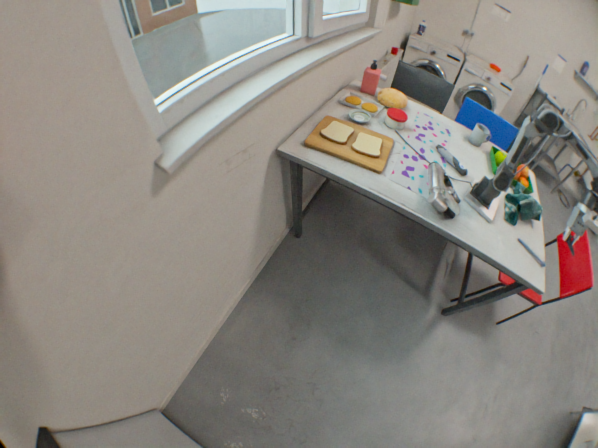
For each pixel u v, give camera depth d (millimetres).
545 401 672
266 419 879
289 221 1412
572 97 1109
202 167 537
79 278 299
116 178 325
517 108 1827
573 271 586
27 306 170
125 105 274
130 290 457
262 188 892
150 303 549
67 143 204
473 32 1504
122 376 486
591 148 1223
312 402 942
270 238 1249
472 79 1627
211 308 954
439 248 1416
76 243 279
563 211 1664
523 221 665
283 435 832
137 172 366
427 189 716
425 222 662
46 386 178
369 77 949
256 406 916
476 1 1193
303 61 636
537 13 767
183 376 928
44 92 127
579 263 559
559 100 1293
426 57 1739
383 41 1305
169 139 426
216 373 996
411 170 758
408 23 1710
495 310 1165
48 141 169
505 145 1049
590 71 660
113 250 374
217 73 482
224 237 800
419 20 1797
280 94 672
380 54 1401
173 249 568
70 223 256
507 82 1387
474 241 617
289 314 1194
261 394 955
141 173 376
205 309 902
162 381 757
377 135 824
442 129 915
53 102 150
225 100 501
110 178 312
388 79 1610
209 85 478
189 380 955
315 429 857
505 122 962
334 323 1173
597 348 696
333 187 1653
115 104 255
